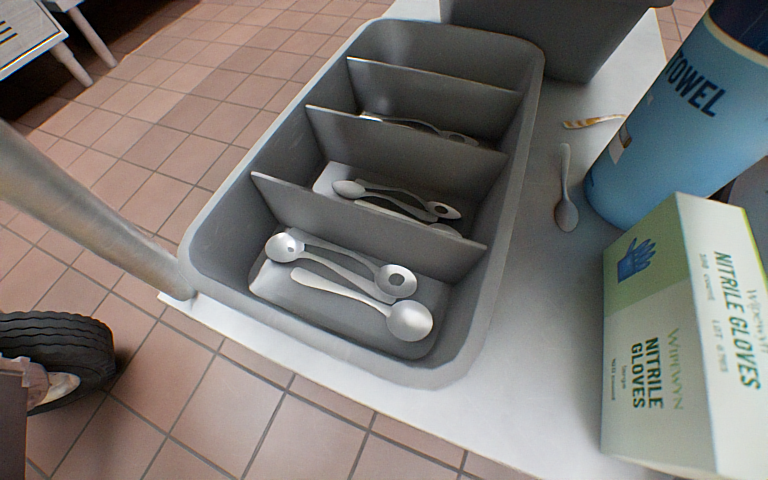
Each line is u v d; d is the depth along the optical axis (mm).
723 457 165
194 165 815
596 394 294
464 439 284
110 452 482
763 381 183
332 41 1101
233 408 515
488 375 312
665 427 207
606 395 286
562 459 269
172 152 848
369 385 314
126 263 278
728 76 222
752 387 182
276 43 1120
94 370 462
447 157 374
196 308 364
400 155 402
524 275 365
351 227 346
